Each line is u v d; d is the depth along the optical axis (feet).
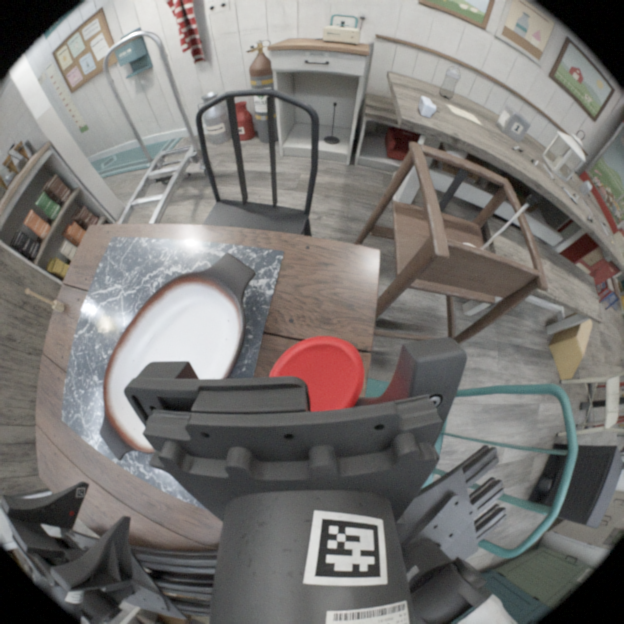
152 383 0.189
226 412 0.165
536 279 1.290
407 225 2.156
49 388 0.820
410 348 0.218
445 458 2.858
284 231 2.274
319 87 3.702
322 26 2.132
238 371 0.916
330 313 1.004
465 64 1.980
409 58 2.420
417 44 1.996
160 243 1.110
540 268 1.242
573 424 0.561
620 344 3.285
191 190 4.441
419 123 1.612
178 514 0.694
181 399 0.195
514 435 2.871
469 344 3.437
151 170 3.612
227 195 4.346
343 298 1.025
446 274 1.606
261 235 1.124
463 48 1.690
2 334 1.455
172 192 3.415
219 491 0.164
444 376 0.210
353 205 4.261
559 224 3.650
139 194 3.466
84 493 0.373
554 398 3.015
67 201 2.658
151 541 0.607
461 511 0.584
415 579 0.358
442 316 3.587
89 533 1.838
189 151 3.684
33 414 2.030
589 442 2.415
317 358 0.450
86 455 0.728
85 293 1.027
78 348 0.913
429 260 1.392
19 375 1.825
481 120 1.916
